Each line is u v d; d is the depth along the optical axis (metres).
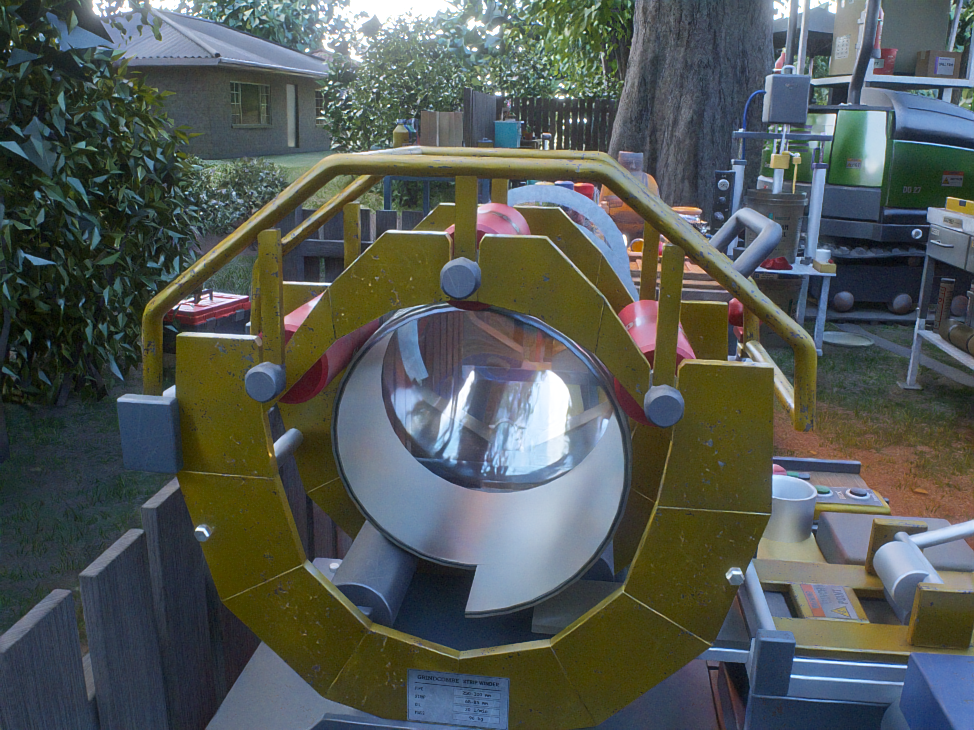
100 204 2.880
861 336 4.641
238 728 0.795
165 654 0.863
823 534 0.902
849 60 5.596
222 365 0.679
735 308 0.892
